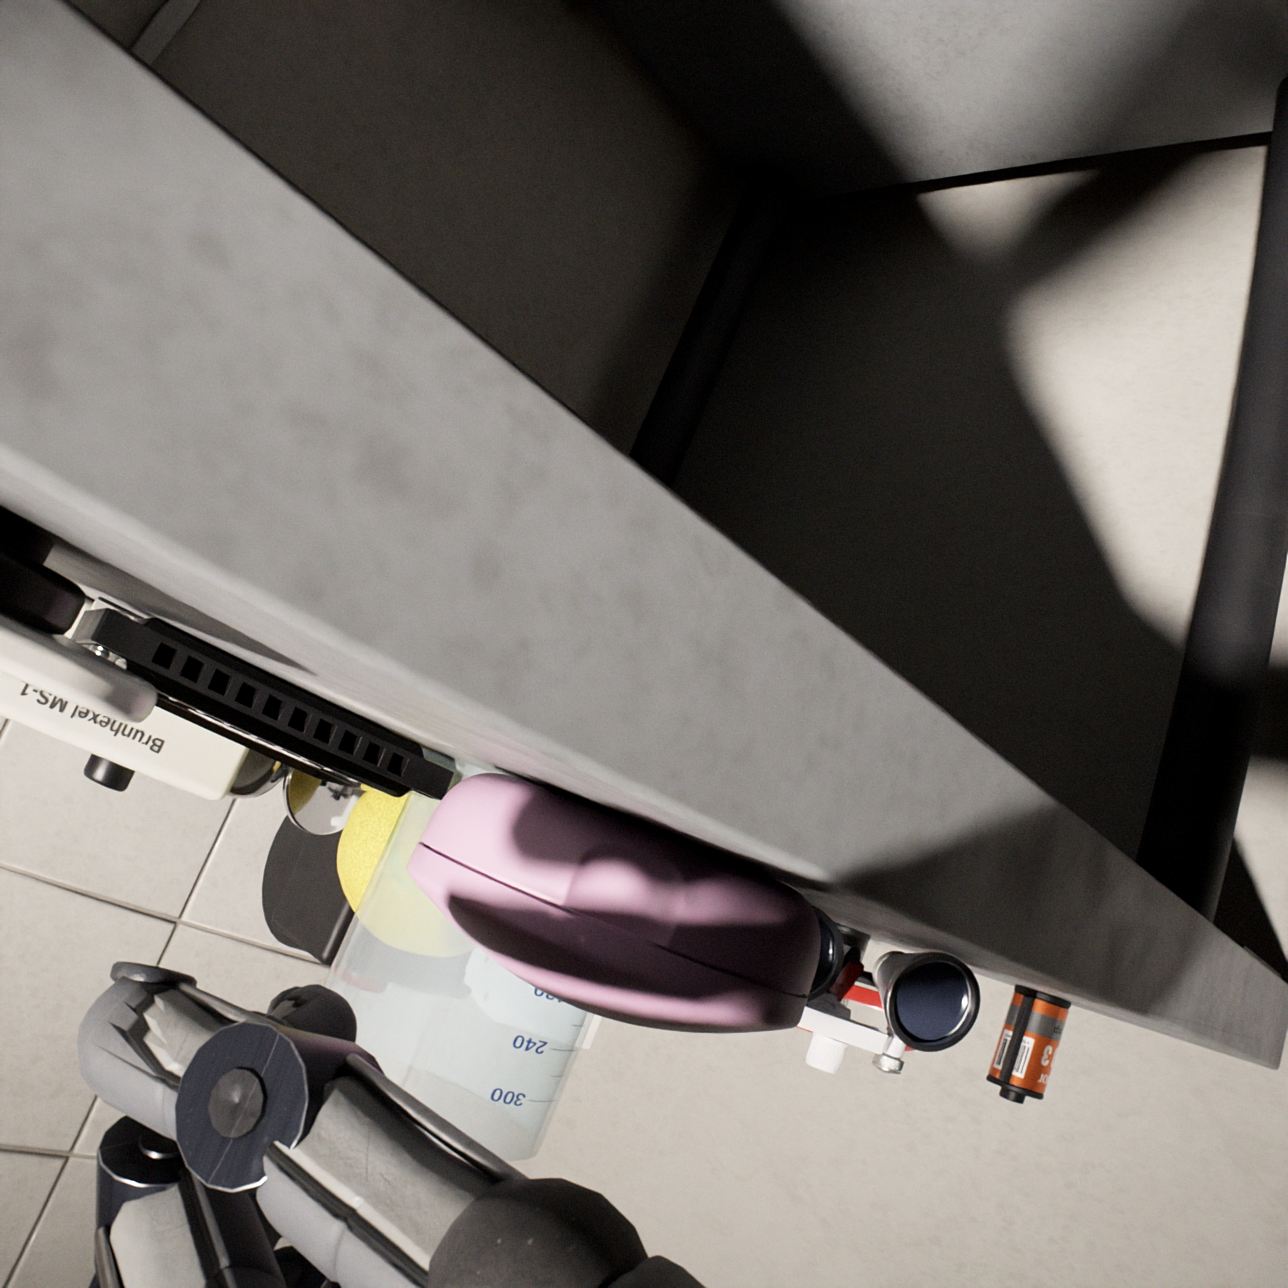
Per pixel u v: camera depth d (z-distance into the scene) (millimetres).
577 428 129
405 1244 87
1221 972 345
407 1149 96
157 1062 105
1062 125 744
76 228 87
